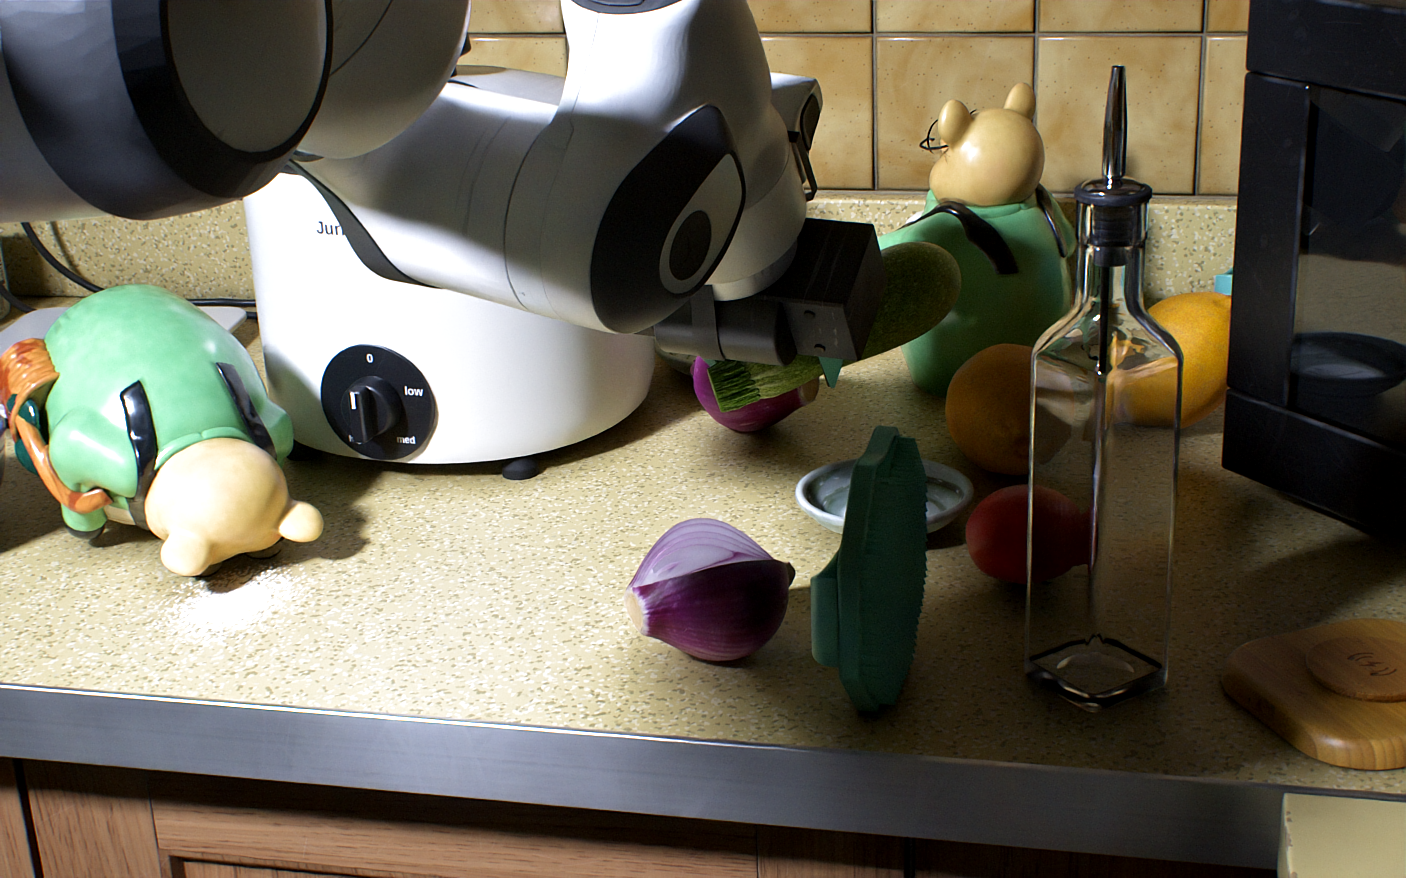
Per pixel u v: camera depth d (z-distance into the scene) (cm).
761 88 93.6
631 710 91.1
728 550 95.6
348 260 112.8
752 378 111.8
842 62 138.2
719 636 91.9
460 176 89.4
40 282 156.7
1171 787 83.6
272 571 107.0
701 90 89.8
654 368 135.2
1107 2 132.7
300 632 100.0
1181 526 107.5
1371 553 103.3
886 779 86.6
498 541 109.4
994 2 134.3
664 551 94.6
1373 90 96.1
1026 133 122.8
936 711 89.9
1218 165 135.0
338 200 90.8
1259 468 108.4
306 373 117.4
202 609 102.7
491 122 90.2
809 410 126.4
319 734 92.6
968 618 98.3
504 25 142.7
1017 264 123.1
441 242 90.7
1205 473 114.2
